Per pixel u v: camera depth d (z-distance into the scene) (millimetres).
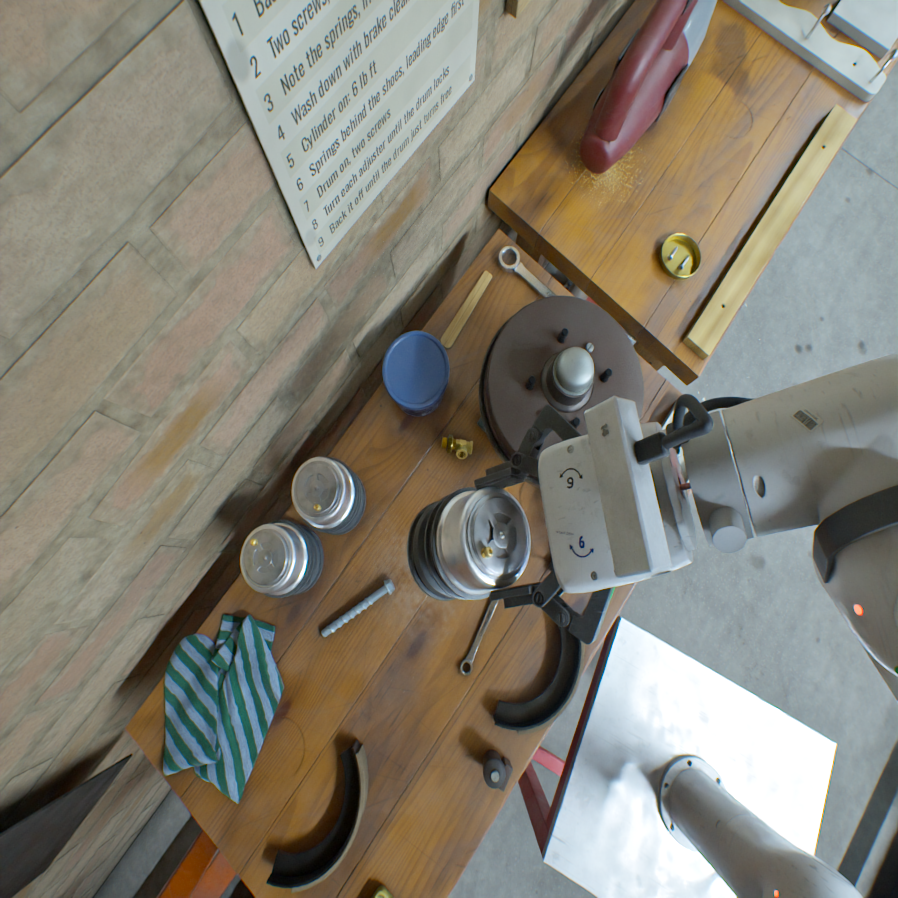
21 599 434
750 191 814
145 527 532
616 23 896
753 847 596
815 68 861
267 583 574
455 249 859
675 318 769
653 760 808
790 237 1749
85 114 262
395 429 734
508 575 389
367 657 671
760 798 797
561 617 354
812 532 1544
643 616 1494
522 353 600
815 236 1749
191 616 788
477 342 761
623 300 775
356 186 495
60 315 314
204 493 599
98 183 287
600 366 597
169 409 458
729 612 1496
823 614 1495
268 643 672
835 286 1711
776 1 872
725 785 801
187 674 664
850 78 840
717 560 1527
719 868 646
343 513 628
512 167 823
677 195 813
